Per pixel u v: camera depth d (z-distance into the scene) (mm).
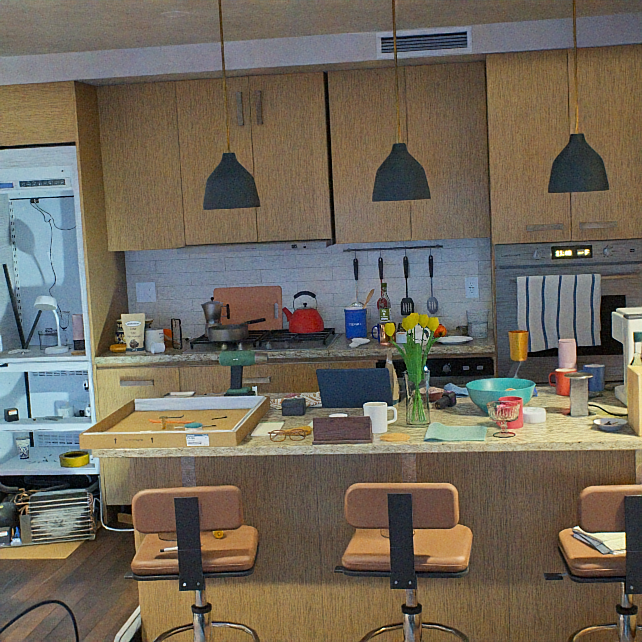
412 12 4973
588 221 5531
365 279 6352
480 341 5818
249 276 6440
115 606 4848
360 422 3677
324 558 4042
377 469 3974
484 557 3963
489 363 5684
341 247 6348
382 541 3502
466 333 6029
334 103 5961
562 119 5486
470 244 6249
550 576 3458
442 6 4842
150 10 4558
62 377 6604
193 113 6067
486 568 3967
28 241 6510
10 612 4839
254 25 5128
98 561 5455
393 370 4193
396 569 3340
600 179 3844
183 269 6487
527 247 5585
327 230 6051
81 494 5793
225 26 5113
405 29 5511
